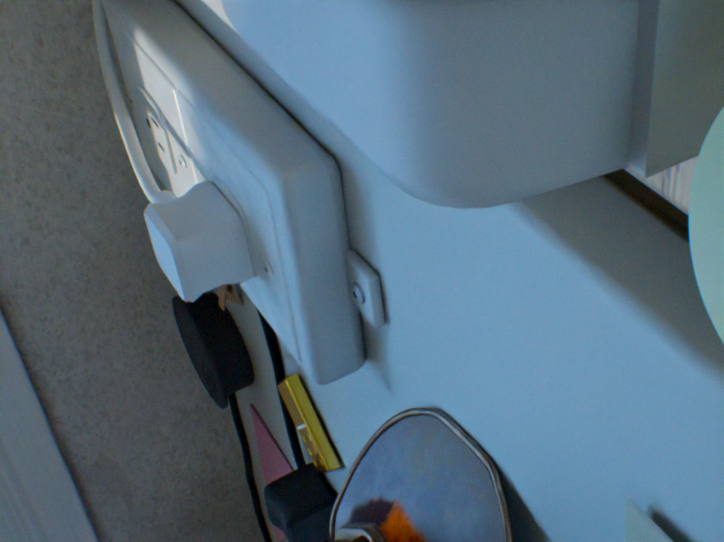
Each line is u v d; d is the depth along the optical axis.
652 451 0.260
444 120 0.177
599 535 0.305
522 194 0.189
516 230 0.277
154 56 0.444
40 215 0.646
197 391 0.785
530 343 0.296
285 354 0.553
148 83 0.467
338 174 0.371
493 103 0.174
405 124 0.181
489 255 0.297
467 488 0.358
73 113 0.621
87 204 0.658
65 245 0.666
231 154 0.394
